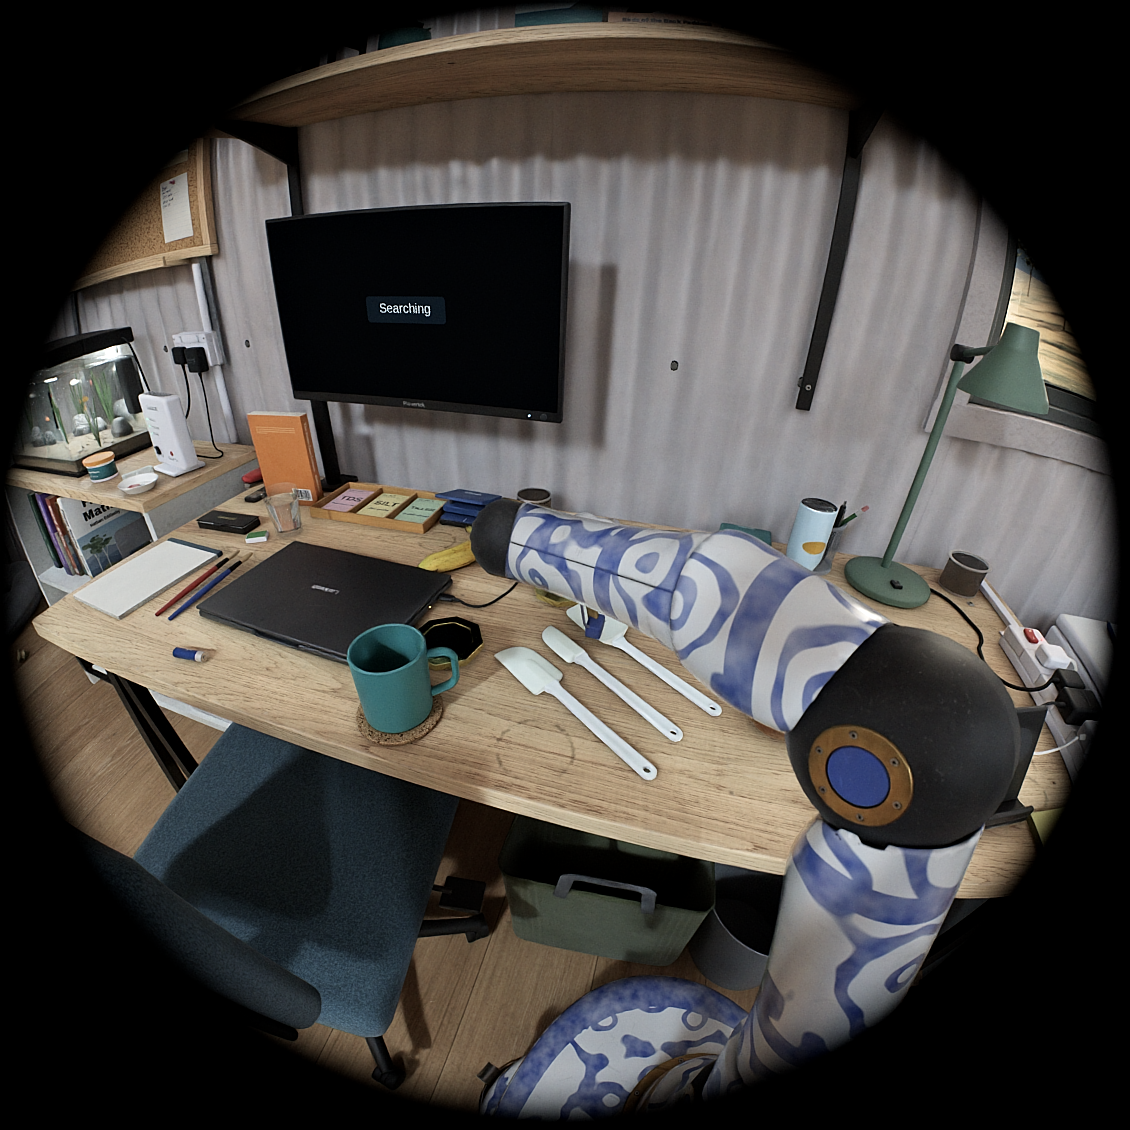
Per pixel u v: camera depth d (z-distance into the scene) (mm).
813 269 734
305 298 797
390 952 558
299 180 841
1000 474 802
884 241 691
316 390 885
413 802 741
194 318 1077
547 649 667
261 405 1159
